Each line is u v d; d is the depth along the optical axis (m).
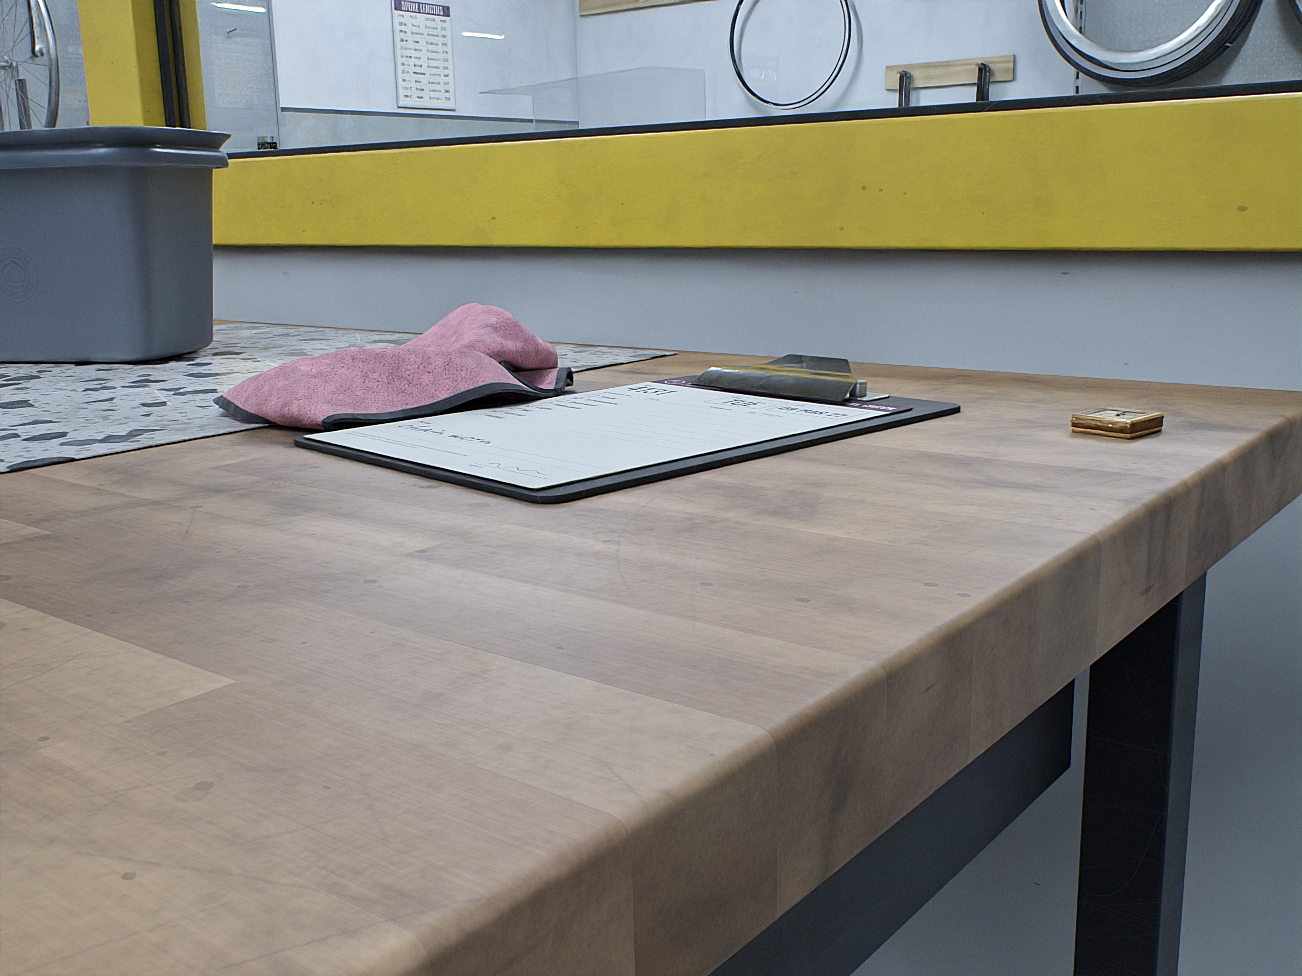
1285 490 0.538
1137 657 0.597
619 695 0.252
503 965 0.182
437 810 0.206
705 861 0.220
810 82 5.263
